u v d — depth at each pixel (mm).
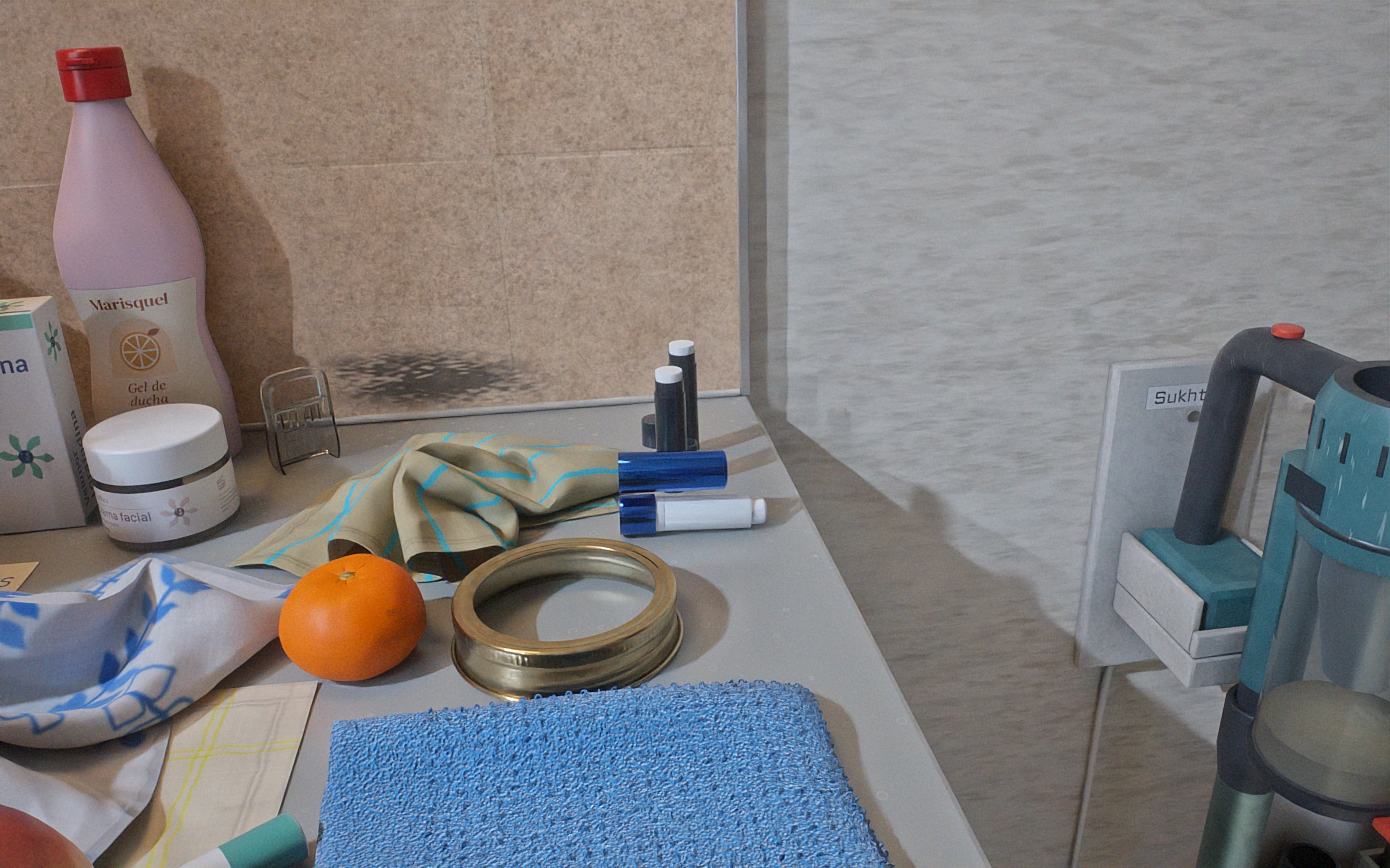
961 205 658
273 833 301
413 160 591
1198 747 855
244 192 585
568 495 510
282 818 306
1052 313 694
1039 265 680
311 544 487
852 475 718
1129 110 650
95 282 532
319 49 563
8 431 496
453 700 384
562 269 625
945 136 641
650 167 610
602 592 450
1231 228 689
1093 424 729
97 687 385
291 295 609
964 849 310
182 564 481
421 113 582
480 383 643
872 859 294
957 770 828
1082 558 769
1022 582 770
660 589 410
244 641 396
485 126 589
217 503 505
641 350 650
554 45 579
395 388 637
